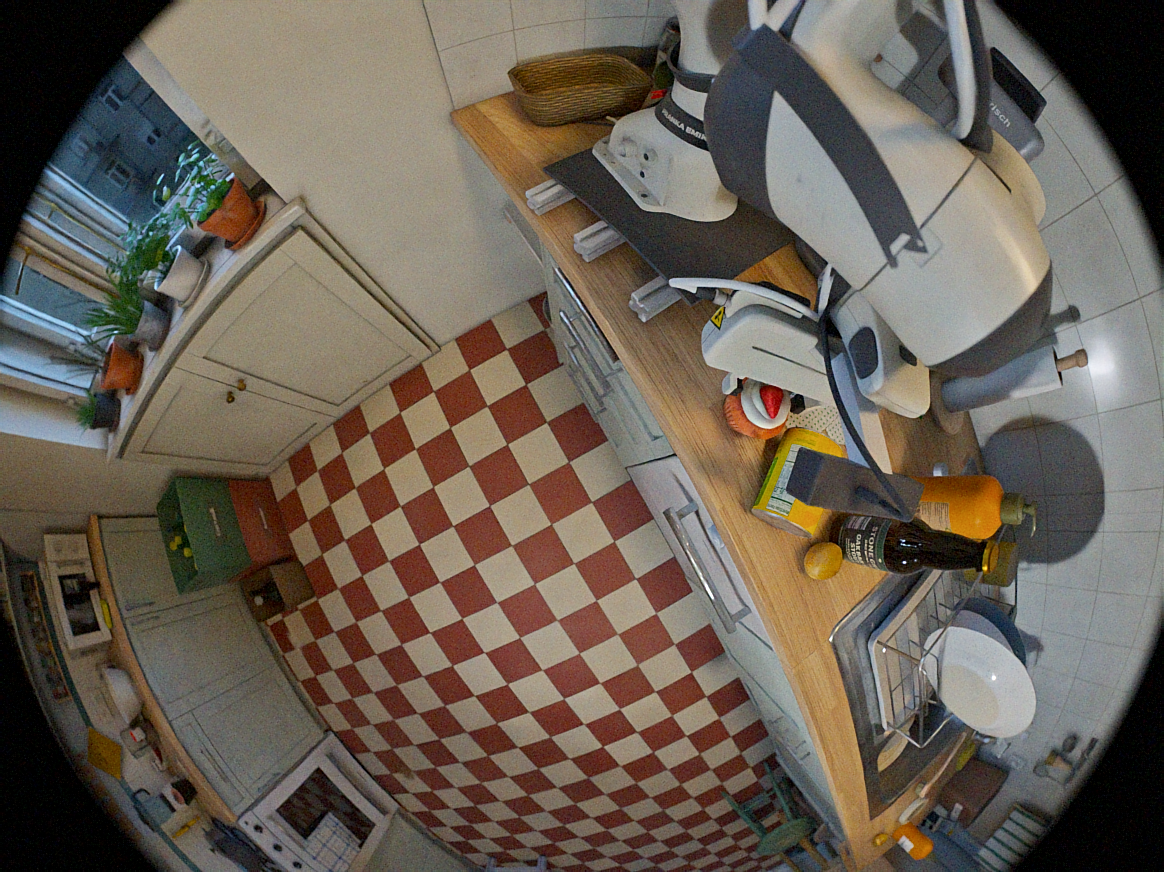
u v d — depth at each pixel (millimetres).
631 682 1184
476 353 1317
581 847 1033
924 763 309
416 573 1217
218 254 391
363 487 1249
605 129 430
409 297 935
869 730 322
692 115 231
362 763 1070
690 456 371
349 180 459
